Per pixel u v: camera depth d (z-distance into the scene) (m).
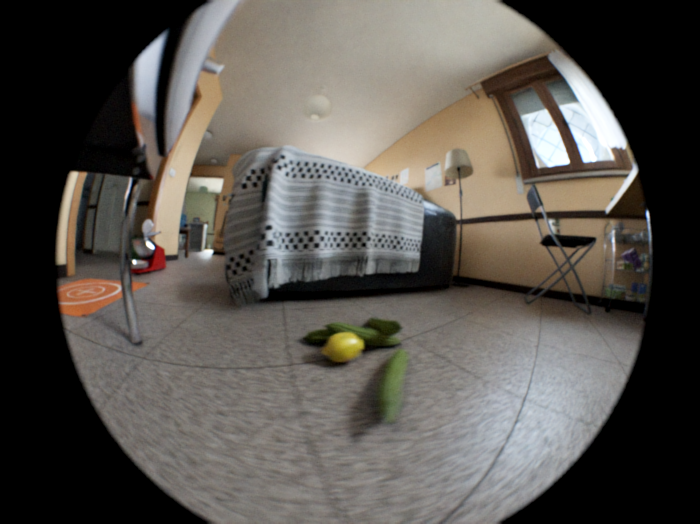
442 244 1.017
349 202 0.654
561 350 0.186
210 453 0.052
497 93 0.861
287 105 1.826
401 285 0.855
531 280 0.943
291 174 0.533
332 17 0.458
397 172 2.731
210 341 0.251
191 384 0.129
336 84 1.486
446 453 0.088
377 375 0.248
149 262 0.565
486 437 0.090
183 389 0.112
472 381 0.206
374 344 0.335
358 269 0.658
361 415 0.161
